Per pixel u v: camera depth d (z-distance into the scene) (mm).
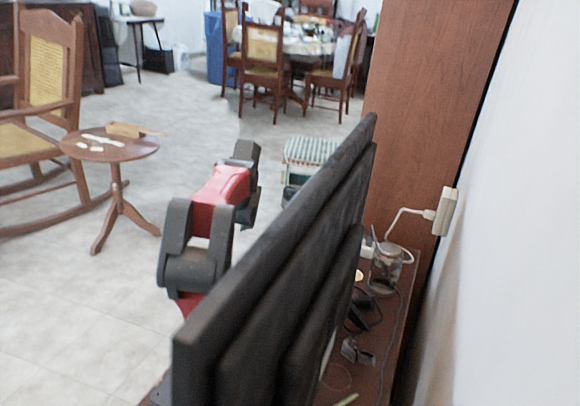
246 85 5868
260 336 462
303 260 562
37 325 1940
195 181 3250
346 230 844
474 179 863
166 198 2985
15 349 1830
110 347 1862
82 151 2155
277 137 4253
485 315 416
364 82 6317
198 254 607
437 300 965
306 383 646
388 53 1261
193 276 596
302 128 4563
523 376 269
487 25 1154
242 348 422
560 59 416
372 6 5912
